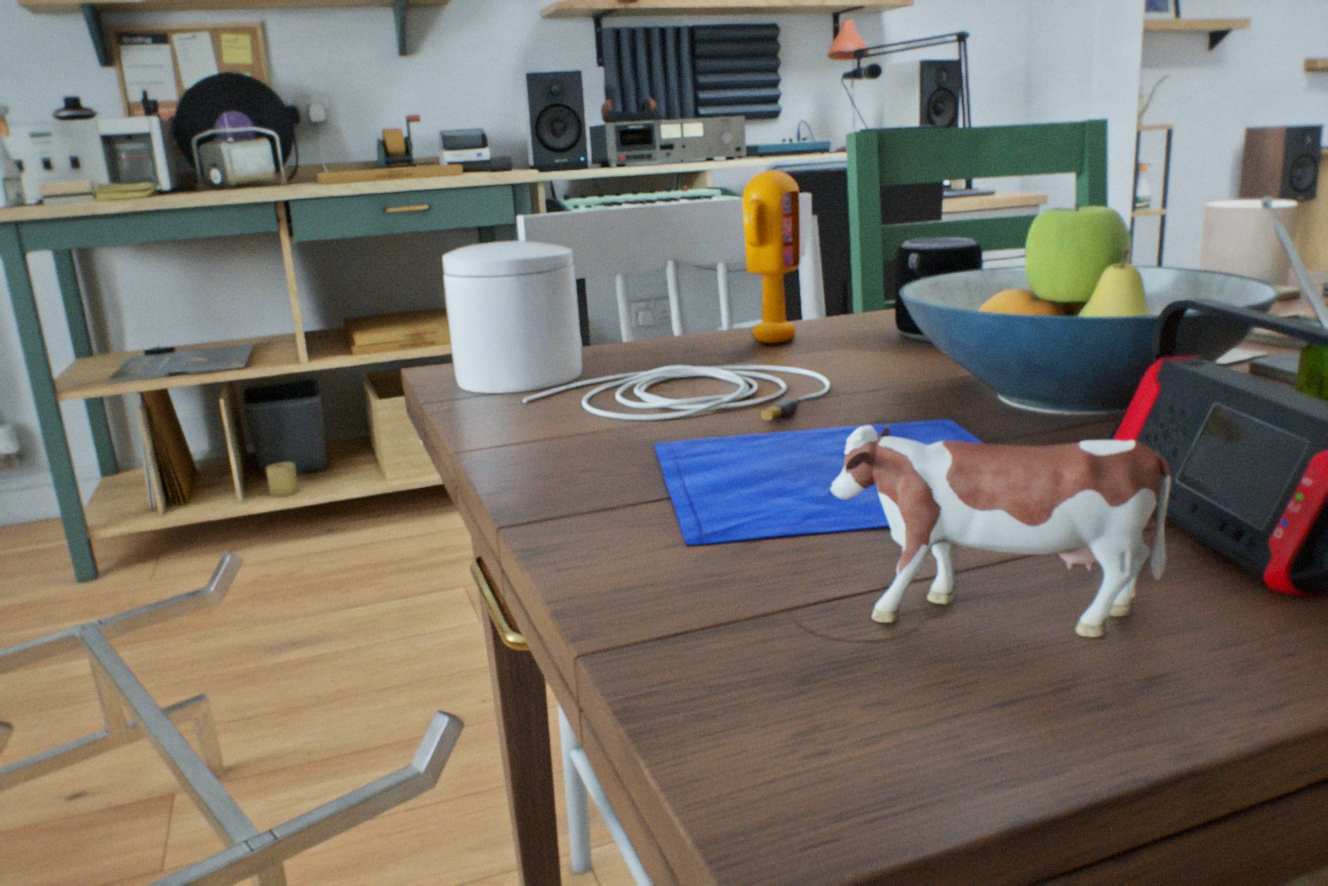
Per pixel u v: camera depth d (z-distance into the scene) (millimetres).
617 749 386
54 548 2719
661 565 526
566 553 549
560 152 2927
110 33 2712
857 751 358
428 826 1501
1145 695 381
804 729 373
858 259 1473
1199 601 452
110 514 2593
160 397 2695
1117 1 3376
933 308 733
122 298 2898
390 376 3058
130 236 2329
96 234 2304
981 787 334
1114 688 387
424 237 3143
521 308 898
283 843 993
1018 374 723
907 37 3525
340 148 2996
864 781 341
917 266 979
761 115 3389
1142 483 403
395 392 3075
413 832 1489
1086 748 351
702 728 378
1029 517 413
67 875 1433
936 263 994
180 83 2804
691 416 806
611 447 736
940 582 463
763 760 356
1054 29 3559
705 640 444
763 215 1014
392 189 2471
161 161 2461
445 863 1420
